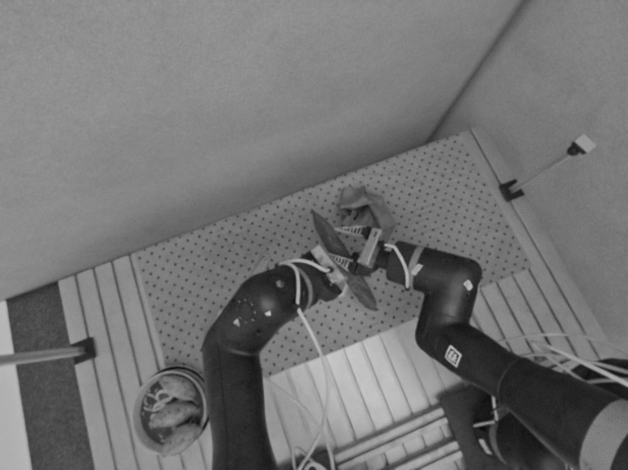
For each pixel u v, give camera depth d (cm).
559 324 107.6
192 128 108.3
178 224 173.6
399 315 107.4
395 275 81.6
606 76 95.9
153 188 132.7
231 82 96.1
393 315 107.4
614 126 98.4
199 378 100.4
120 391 102.0
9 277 157.4
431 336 75.5
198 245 112.8
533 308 108.2
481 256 112.2
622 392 65.7
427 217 115.5
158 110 95.6
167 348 104.7
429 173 119.5
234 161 136.7
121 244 170.1
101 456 97.4
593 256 119.7
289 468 92.8
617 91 94.5
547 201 130.5
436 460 94.3
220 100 101.2
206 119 106.8
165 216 159.5
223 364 60.4
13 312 178.5
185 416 91.0
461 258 76.4
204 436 98.8
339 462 94.3
